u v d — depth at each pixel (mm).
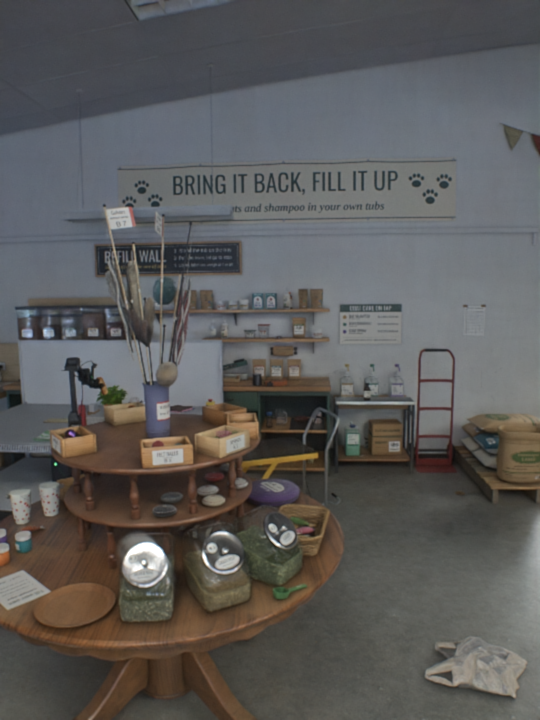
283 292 5549
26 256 5702
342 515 4234
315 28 4265
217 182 5449
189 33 4069
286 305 5356
